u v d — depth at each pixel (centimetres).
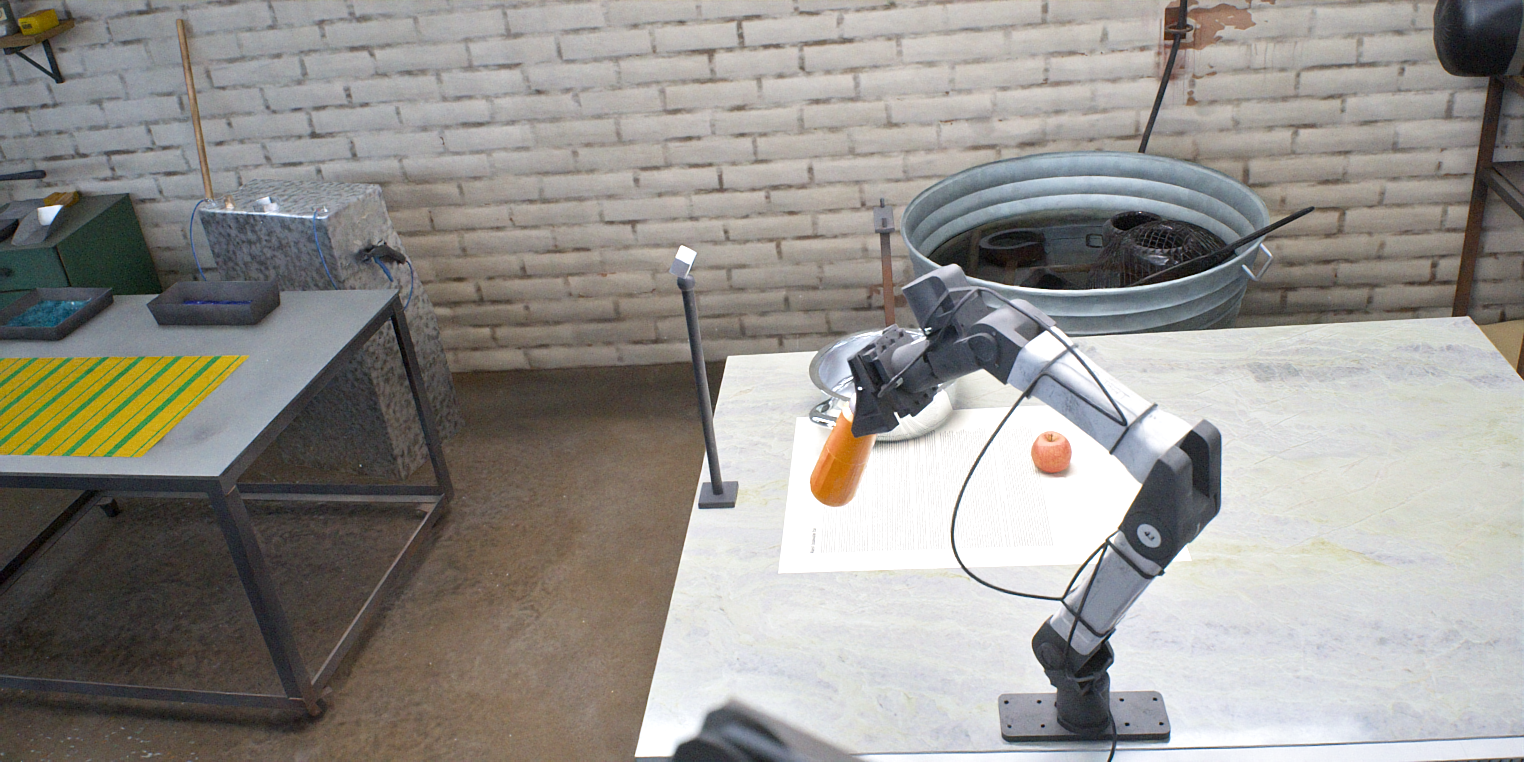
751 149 369.9
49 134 390.9
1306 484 187.3
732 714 41.2
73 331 309.0
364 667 293.7
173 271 411.6
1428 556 170.2
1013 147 361.7
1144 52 344.5
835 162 369.0
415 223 393.1
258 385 272.3
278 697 271.2
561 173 380.3
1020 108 355.4
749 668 164.7
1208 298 250.8
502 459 368.3
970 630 166.7
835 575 179.6
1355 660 154.8
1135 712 149.8
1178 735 147.4
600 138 372.9
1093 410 126.3
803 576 180.1
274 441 391.9
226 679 294.7
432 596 314.6
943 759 148.2
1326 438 197.1
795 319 396.4
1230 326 267.4
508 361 415.3
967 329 135.1
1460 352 215.4
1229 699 151.5
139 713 287.0
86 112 385.5
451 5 357.9
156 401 270.4
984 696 156.0
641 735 156.2
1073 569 175.5
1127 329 248.7
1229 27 338.6
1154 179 303.0
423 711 278.6
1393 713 146.6
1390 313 375.2
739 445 212.8
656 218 384.2
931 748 149.5
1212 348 225.3
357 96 374.1
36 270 364.9
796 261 386.7
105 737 280.8
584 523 335.3
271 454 385.0
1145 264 257.2
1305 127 350.3
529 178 382.0
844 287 389.5
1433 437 194.3
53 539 340.8
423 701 281.5
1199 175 293.7
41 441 260.1
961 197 307.3
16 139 392.7
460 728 272.8
